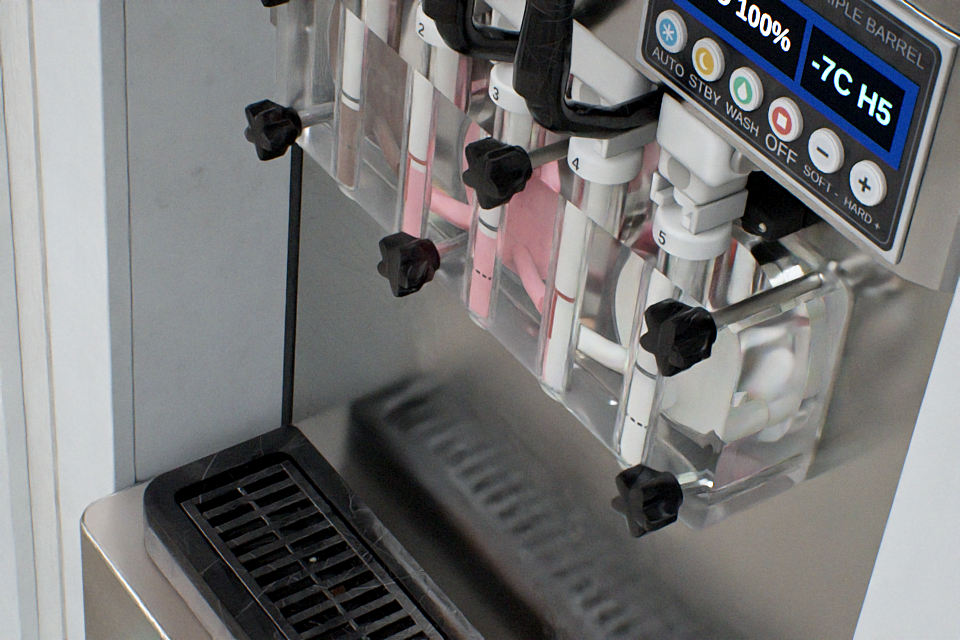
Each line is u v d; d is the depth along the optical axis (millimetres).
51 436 1623
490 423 1290
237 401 1515
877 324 925
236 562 1373
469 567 1374
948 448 746
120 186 1331
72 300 1434
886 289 913
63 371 1496
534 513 1281
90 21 1256
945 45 712
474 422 1306
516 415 1261
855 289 930
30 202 1495
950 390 736
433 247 1088
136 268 1381
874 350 932
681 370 914
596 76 892
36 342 1581
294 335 1492
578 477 1225
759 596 1111
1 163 1502
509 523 1310
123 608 1423
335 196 1363
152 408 1466
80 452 1522
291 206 1427
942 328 891
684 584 1168
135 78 1289
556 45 804
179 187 1362
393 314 1349
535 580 1306
